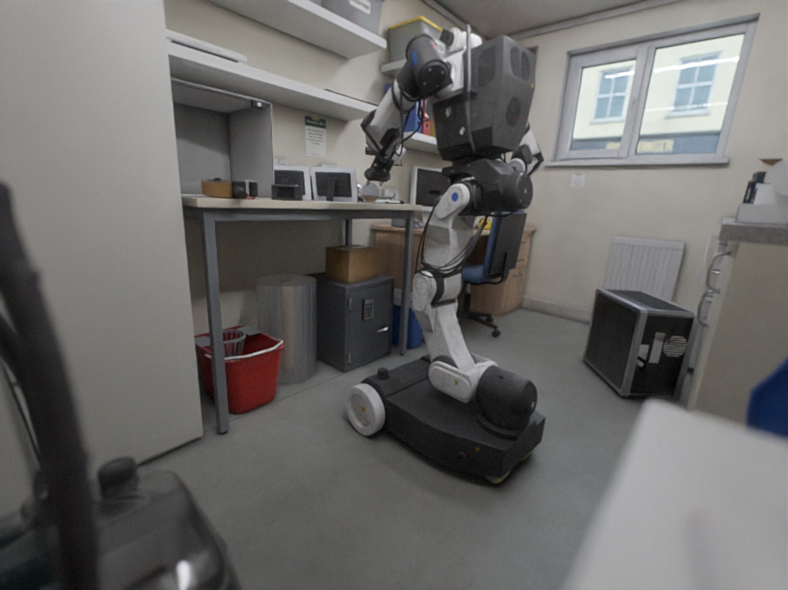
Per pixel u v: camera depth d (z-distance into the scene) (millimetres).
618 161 2746
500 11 2766
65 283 1021
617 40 2668
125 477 716
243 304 2026
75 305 1047
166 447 1319
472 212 1272
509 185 1140
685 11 2410
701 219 2522
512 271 3124
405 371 1643
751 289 880
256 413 1609
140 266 1147
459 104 1153
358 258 2003
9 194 415
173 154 1154
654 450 307
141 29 1035
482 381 1307
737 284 895
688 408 1293
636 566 206
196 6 1588
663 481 272
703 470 286
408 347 2368
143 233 1136
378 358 2206
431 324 1435
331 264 2043
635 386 1886
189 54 1348
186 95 1436
